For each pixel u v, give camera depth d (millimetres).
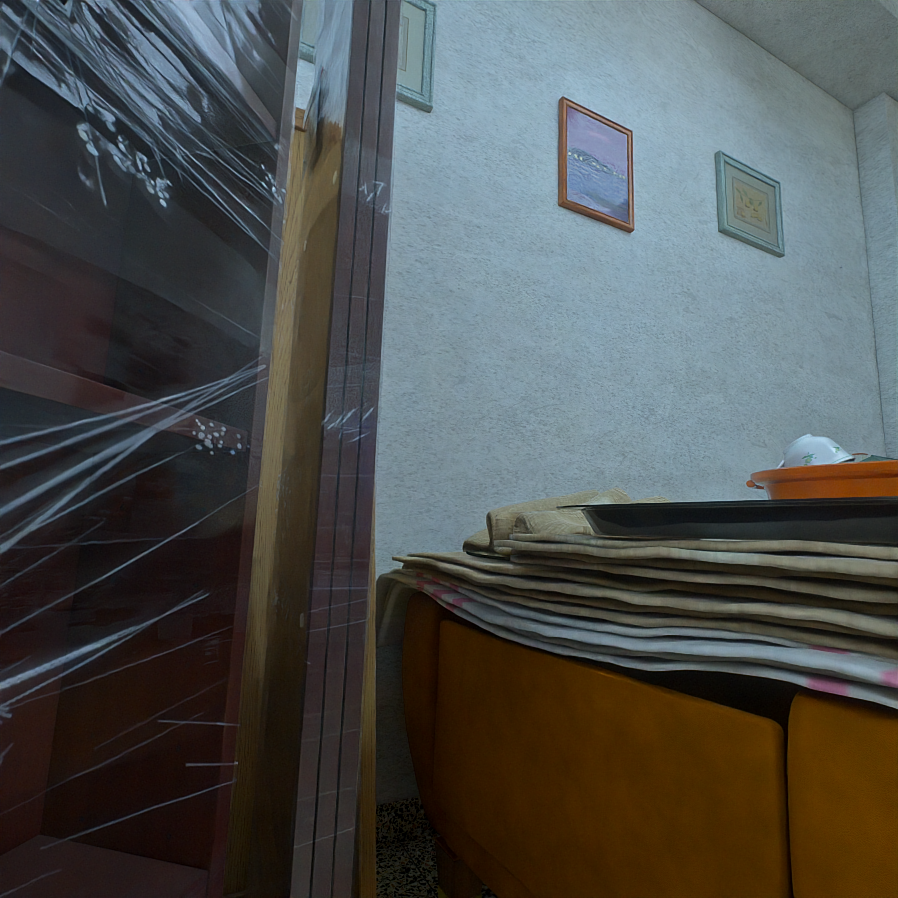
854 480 677
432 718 853
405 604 1024
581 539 534
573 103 1531
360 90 613
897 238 2157
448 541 1195
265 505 863
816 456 758
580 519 774
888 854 330
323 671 514
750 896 411
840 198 2213
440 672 845
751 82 2012
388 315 1198
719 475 1645
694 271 1715
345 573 534
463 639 799
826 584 349
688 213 1738
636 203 1628
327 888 490
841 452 753
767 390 1813
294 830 486
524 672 666
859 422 2059
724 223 1786
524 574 654
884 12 1924
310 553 541
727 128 1901
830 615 343
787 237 1991
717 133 1869
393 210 1238
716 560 386
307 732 501
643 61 1731
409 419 1189
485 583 725
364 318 578
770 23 1979
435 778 821
